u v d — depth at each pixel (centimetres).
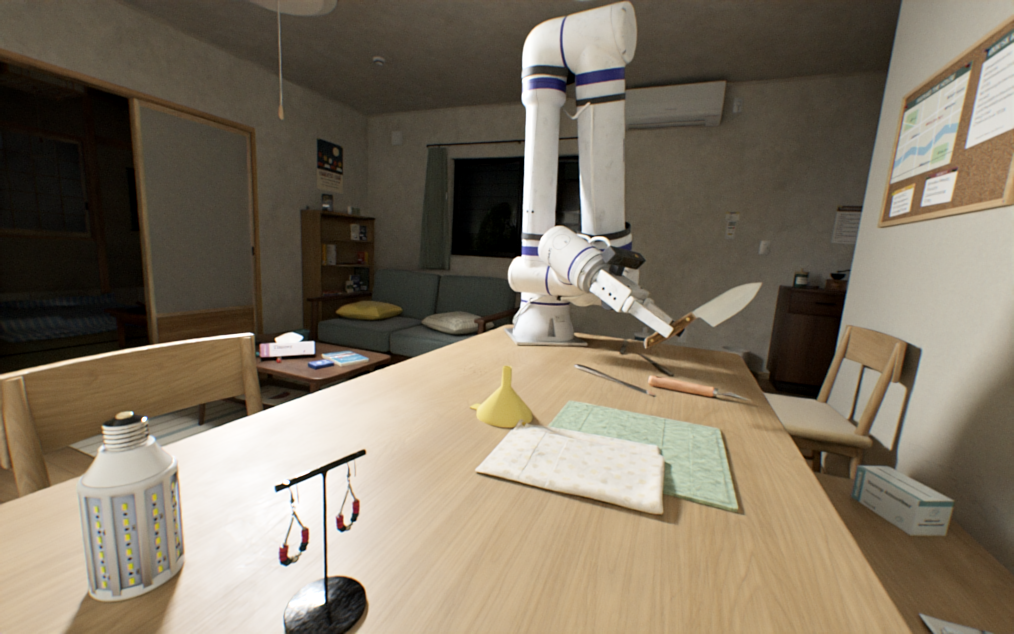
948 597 74.7
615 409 76.0
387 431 62.6
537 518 44.0
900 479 99.2
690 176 375.3
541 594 34.2
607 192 108.7
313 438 59.1
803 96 336.7
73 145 468.4
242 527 40.1
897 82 171.4
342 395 76.4
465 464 54.3
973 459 104.8
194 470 49.3
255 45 334.2
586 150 106.1
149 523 31.9
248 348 91.2
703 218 375.6
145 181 305.2
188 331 344.9
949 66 133.4
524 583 35.3
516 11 266.6
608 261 86.0
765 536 43.2
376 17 283.0
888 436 145.2
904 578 78.8
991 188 108.7
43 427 63.2
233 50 345.4
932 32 149.1
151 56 298.5
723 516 46.2
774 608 34.1
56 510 41.0
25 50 243.1
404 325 309.6
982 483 100.9
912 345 137.5
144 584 32.0
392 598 33.0
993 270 105.9
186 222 333.4
